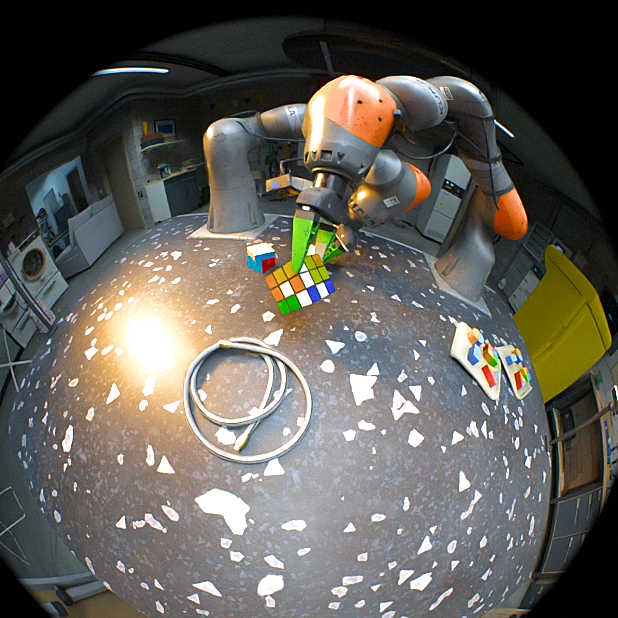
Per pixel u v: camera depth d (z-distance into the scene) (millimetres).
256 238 605
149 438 270
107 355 346
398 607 119
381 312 443
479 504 207
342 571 179
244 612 130
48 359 323
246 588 159
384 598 138
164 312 415
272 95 1313
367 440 291
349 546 202
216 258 537
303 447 284
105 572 108
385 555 188
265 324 402
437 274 578
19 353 1014
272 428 297
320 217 236
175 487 236
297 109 261
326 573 178
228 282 473
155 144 1282
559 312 428
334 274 510
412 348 392
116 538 162
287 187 229
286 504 238
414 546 189
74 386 296
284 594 157
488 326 475
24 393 249
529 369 393
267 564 186
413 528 208
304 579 173
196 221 736
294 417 308
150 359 347
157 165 1751
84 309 430
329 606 141
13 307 740
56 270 1379
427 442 286
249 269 505
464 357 366
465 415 311
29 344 1155
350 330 406
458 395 335
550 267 442
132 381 320
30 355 1074
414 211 2811
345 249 412
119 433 265
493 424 296
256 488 249
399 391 337
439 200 2021
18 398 233
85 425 258
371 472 264
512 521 154
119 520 184
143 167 1540
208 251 563
